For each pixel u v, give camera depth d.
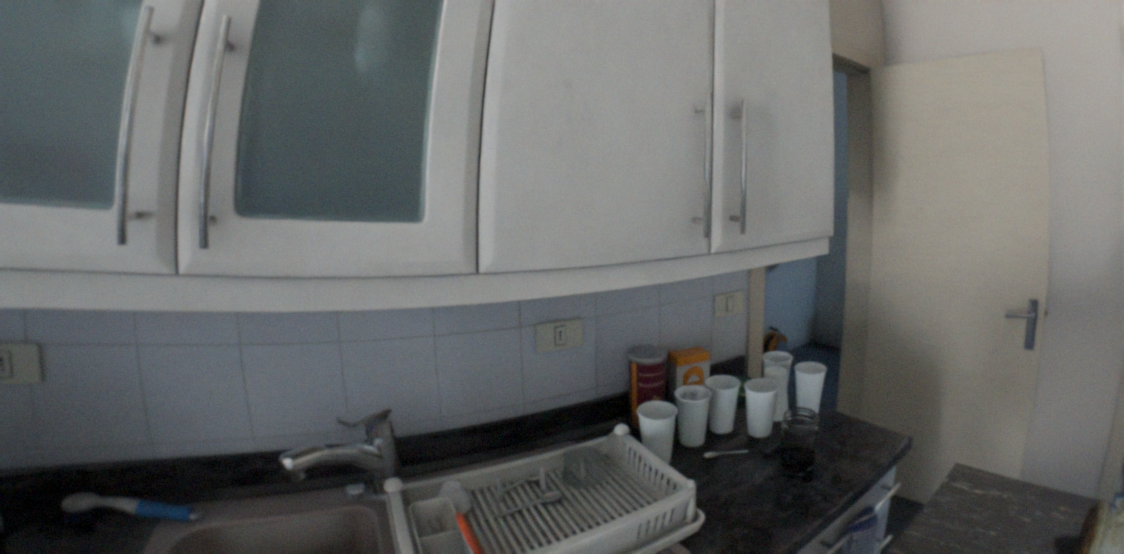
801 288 3.931
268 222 0.415
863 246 2.053
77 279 0.256
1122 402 1.189
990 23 1.811
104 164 0.286
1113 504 0.521
